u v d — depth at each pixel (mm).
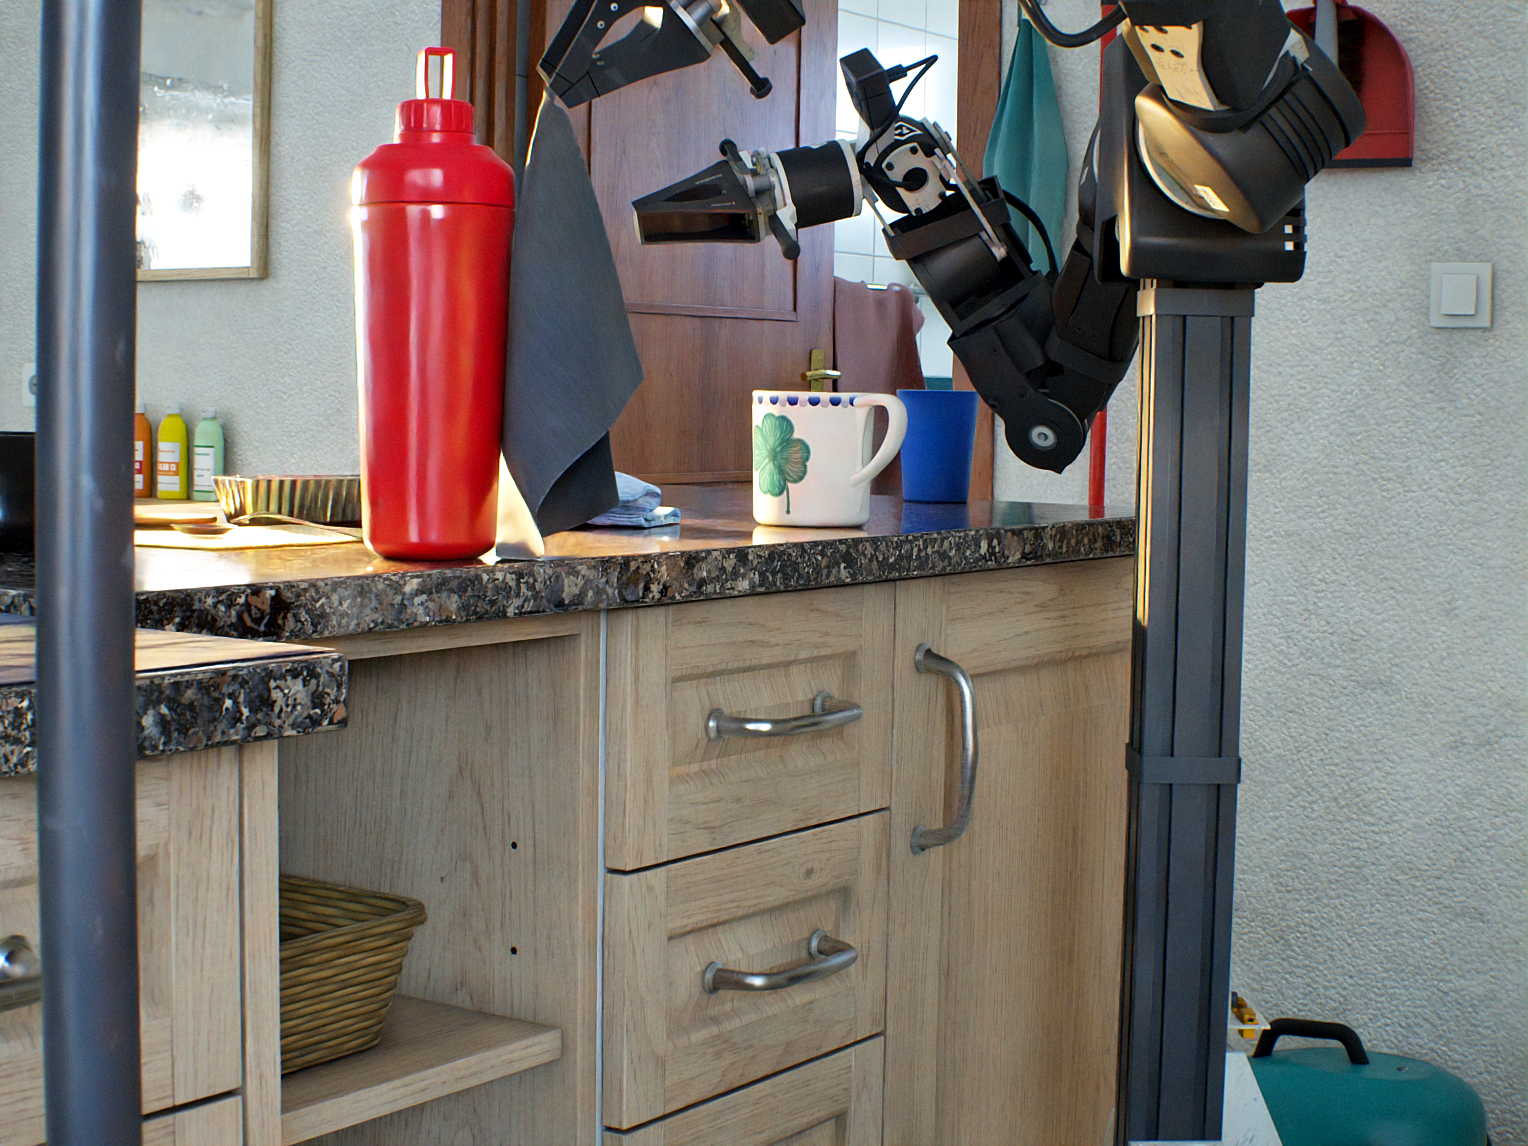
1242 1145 1532
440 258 1303
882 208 5307
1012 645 1828
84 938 433
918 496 2116
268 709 925
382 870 1535
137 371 4467
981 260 1750
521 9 4286
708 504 2012
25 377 4635
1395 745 3152
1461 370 3080
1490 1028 3091
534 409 1311
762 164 1719
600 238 1348
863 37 5211
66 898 433
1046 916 1901
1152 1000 1535
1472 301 3051
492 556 1369
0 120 4668
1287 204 1349
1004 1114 1862
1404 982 3156
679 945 1511
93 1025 435
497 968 1484
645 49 1329
